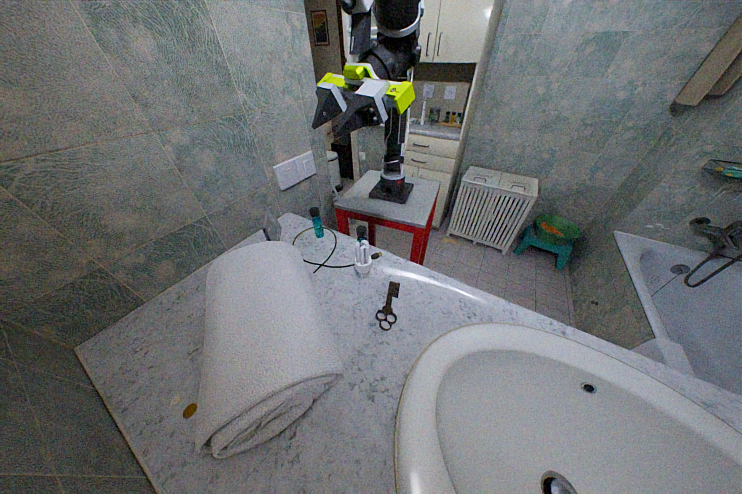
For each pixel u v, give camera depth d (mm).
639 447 375
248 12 499
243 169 608
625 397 377
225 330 348
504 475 387
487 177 1689
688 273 1229
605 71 1241
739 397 369
